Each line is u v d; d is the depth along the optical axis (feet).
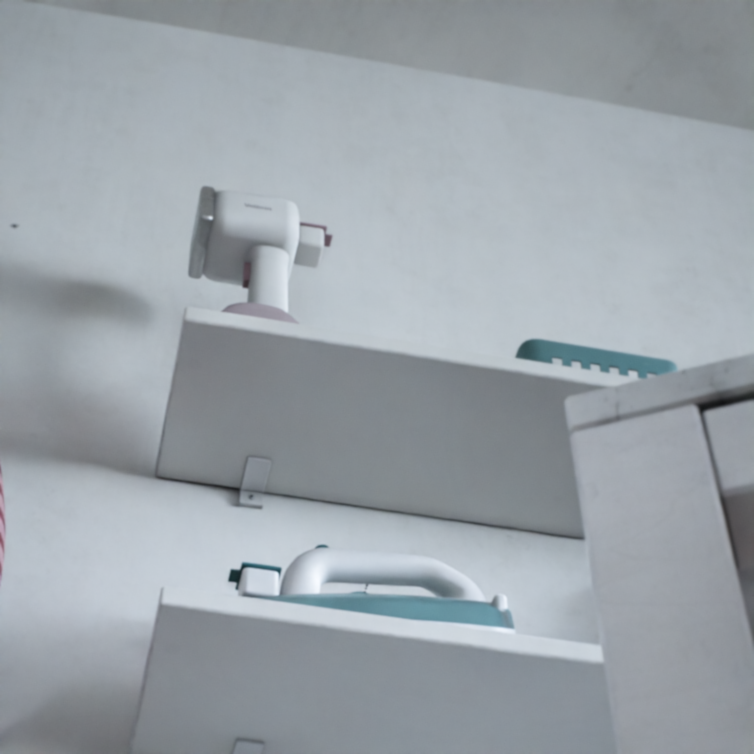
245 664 4.349
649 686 1.421
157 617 4.227
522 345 5.391
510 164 7.096
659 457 1.592
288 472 5.403
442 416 5.202
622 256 6.779
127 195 6.463
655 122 7.559
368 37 7.391
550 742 4.563
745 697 1.379
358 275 6.375
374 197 6.747
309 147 6.911
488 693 4.410
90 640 4.942
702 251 6.911
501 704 4.444
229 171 6.692
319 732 4.559
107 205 6.397
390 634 4.247
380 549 5.406
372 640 4.262
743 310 6.676
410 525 5.505
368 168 6.882
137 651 4.945
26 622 4.945
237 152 6.793
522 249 6.685
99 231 6.278
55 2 7.308
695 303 6.648
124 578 5.130
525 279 6.550
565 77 7.506
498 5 7.254
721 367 1.641
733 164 7.434
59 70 6.978
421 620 4.443
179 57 7.210
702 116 7.629
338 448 5.317
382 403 5.169
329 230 6.539
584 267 6.678
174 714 4.518
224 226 5.592
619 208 7.017
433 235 6.641
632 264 6.753
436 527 5.520
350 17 7.321
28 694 4.768
